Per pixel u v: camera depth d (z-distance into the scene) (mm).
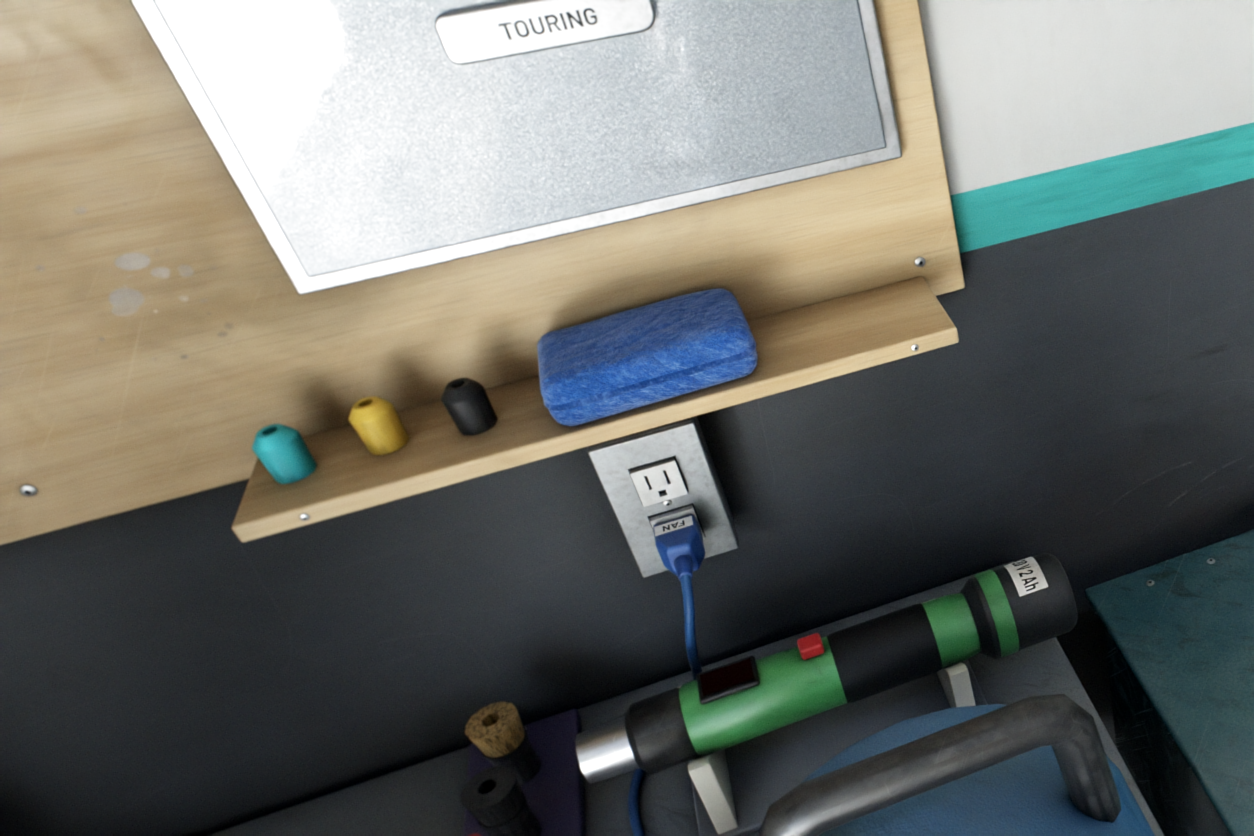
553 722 839
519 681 848
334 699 795
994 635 771
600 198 653
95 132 557
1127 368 920
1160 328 911
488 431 659
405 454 647
